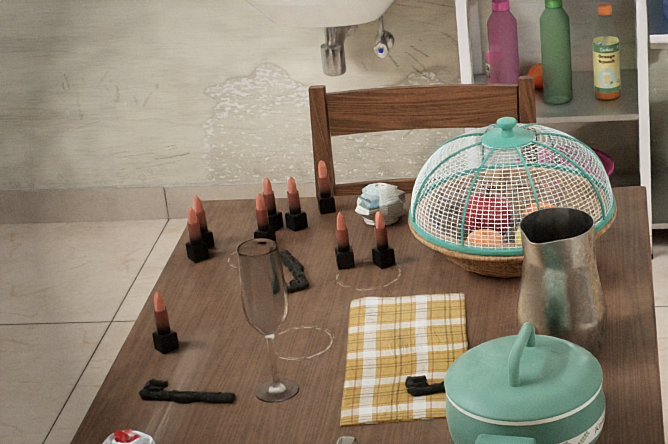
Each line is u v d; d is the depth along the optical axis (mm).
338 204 2625
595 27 4117
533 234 2122
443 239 2297
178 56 4206
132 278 4081
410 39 4155
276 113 4262
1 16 4183
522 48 4151
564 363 1899
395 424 2006
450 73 4190
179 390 2112
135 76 4236
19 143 4336
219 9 4145
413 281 2359
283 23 3825
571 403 1841
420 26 4139
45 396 3570
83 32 4190
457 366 1917
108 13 4165
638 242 2433
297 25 3818
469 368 1904
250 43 4181
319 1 3740
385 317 2258
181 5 4146
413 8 4119
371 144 4287
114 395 2110
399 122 2747
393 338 2201
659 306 3785
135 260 4176
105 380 2148
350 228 2538
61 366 3689
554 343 1946
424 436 1977
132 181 4368
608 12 3862
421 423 2005
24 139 4330
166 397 2085
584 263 2067
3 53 4226
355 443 1949
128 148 4326
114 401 2096
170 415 2057
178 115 4278
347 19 3797
